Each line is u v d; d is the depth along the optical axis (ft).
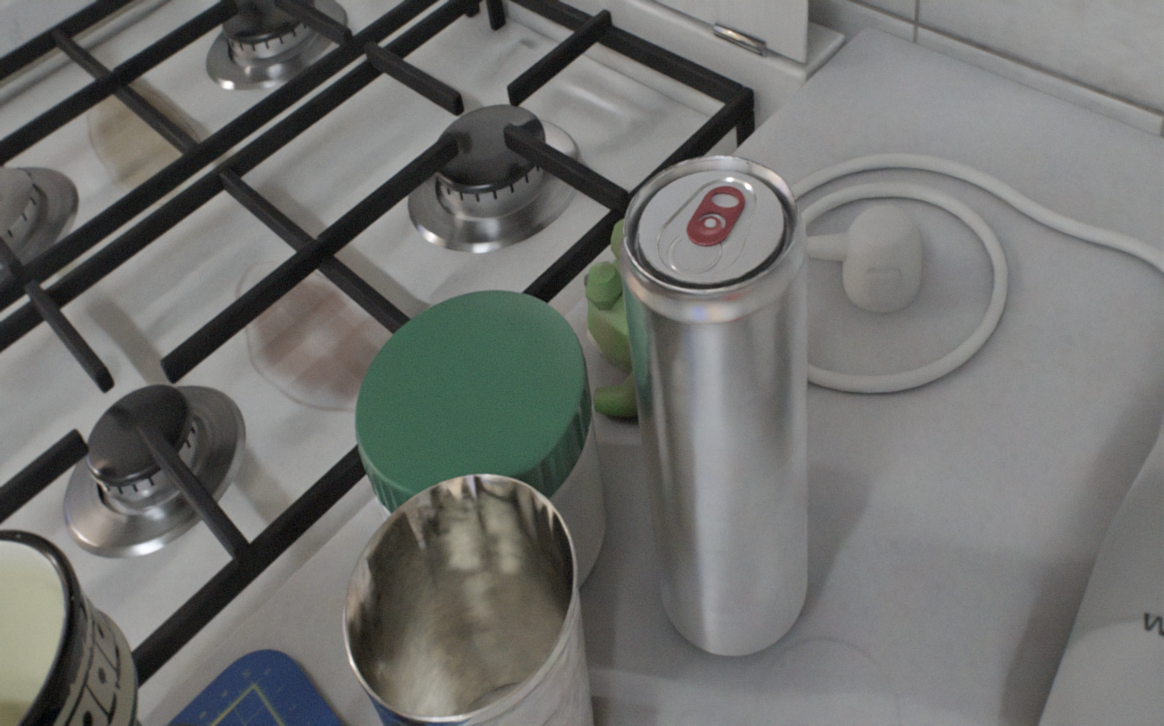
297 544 1.721
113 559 1.762
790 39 2.016
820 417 1.491
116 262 2.119
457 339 1.351
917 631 1.264
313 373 1.969
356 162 2.381
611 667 1.299
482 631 1.239
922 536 1.345
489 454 1.221
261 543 1.572
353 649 1.026
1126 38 1.763
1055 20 1.843
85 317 2.183
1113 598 1.074
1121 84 1.807
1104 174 1.713
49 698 0.911
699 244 1.001
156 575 1.726
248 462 1.853
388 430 1.270
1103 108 1.852
